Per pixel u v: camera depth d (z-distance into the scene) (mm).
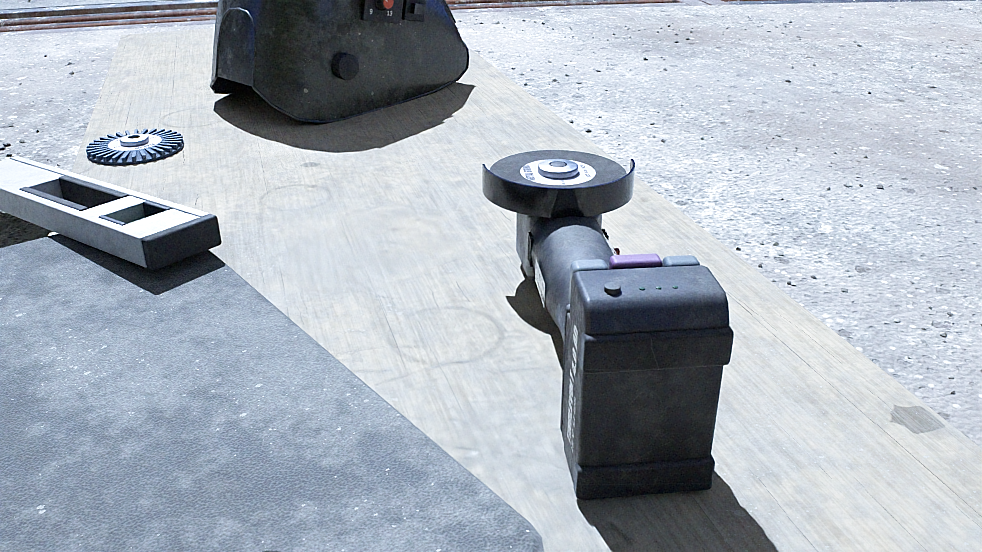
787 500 506
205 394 566
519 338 671
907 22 1902
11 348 616
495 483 522
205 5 2145
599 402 477
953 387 640
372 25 1172
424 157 1041
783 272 810
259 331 637
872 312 742
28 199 810
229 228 858
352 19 1145
